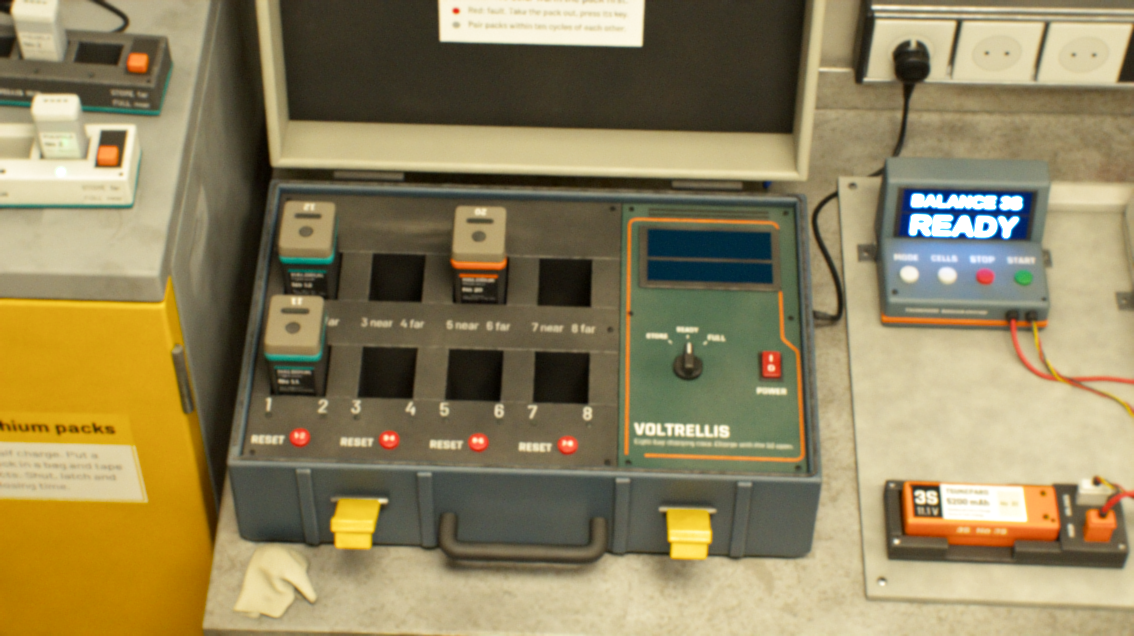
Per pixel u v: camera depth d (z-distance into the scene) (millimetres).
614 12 2180
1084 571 2088
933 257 2274
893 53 2360
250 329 2110
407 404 2066
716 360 2100
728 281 2158
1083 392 2220
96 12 2115
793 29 2186
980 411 2205
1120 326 2274
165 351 1991
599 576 2095
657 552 2112
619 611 2071
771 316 2134
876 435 2186
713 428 2049
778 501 2026
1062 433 2188
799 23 2182
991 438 2184
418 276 2210
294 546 2116
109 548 2236
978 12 2329
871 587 2075
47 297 1939
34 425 2082
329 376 2087
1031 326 2259
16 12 1978
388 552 2111
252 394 2074
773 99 2240
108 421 2073
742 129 2265
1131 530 2117
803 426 2051
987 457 2169
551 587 2087
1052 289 2305
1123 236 2351
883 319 2257
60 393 2043
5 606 2325
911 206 2267
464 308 2140
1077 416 2201
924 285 2250
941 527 2073
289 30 2207
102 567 2263
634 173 2224
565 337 2117
